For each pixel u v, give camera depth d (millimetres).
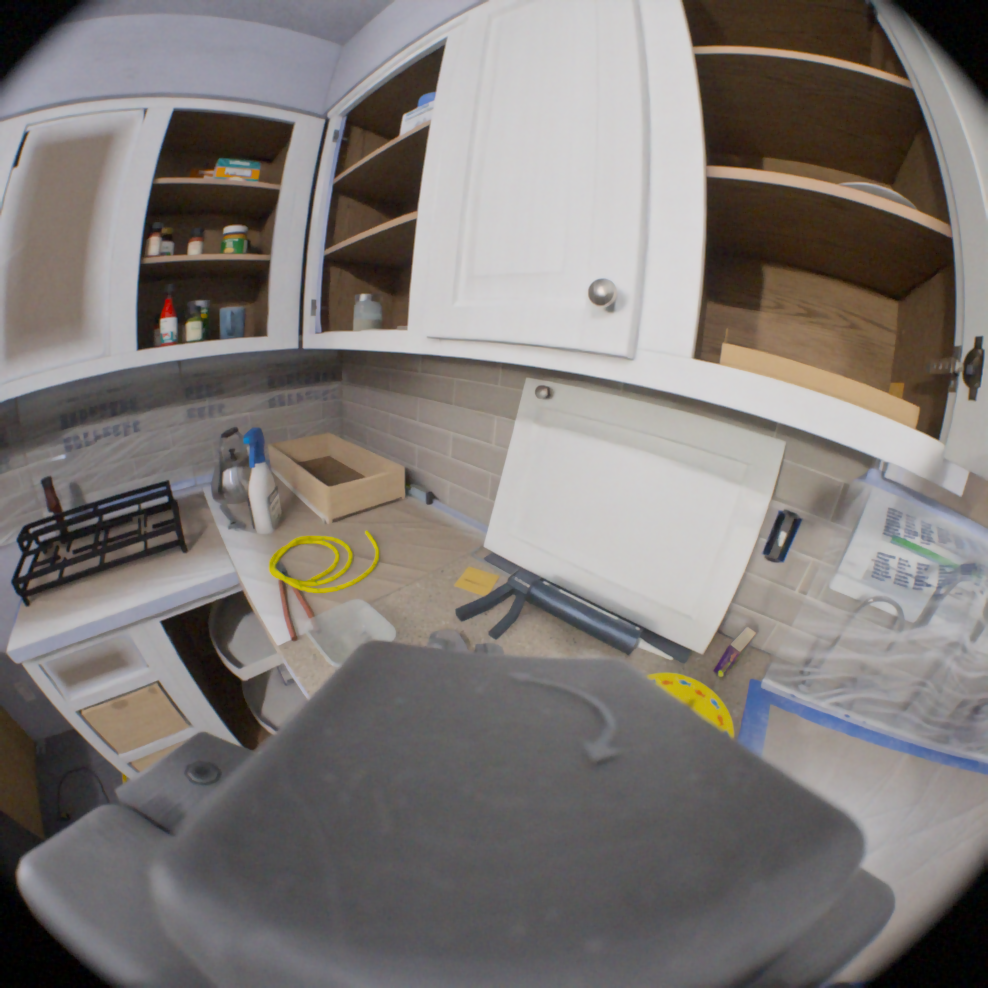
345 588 680
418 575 753
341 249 732
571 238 341
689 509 572
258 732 916
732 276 459
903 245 147
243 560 703
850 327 342
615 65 208
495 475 939
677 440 583
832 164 233
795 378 271
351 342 713
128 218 394
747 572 563
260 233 883
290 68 433
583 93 254
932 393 186
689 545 570
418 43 354
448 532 939
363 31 408
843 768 250
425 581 739
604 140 267
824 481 434
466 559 833
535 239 367
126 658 481
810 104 144
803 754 308
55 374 390
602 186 292
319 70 493
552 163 317
